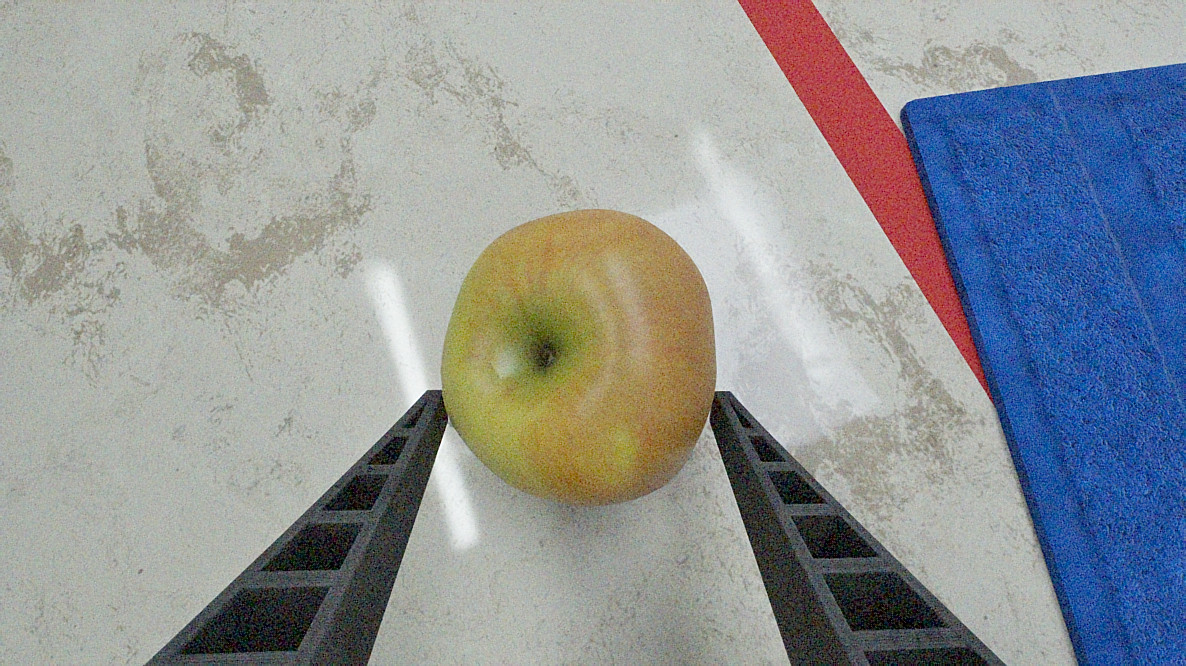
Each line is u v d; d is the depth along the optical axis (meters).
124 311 0.171
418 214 0.174
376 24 0.195
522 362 0.102
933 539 0.140
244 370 0.164
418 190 0.176
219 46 0.196
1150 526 0.134
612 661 0.137
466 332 0.103
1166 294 0.149
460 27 0.192
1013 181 0.160
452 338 0.105
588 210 0.104
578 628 0.140
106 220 0.180
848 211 0.165
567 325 0.095
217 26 0.199
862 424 0.149
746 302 0.160
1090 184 0.158
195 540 0.151
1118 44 0.174
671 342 0.091
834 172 0.169
